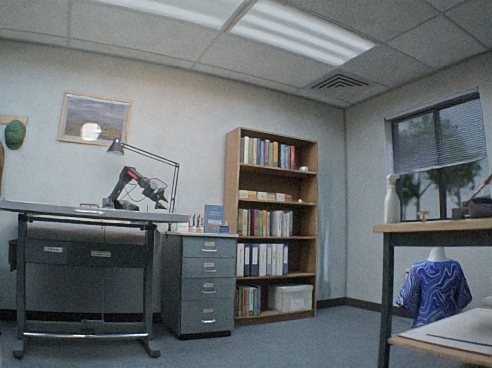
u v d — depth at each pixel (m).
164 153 3.185
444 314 2.247
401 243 1.592
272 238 3.263
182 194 3.219
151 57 3.131
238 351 2.304
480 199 1.395
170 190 3.169
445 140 3.063
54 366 1.660
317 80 3.583
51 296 2.531
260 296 3.438
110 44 2.851
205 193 3.330
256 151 3.336
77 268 2.675
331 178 4.105
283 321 3.216
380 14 2.354
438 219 3.147
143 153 3.089
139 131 3.095
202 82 3.463
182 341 2.463
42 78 2.706
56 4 2.193
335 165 4.162
